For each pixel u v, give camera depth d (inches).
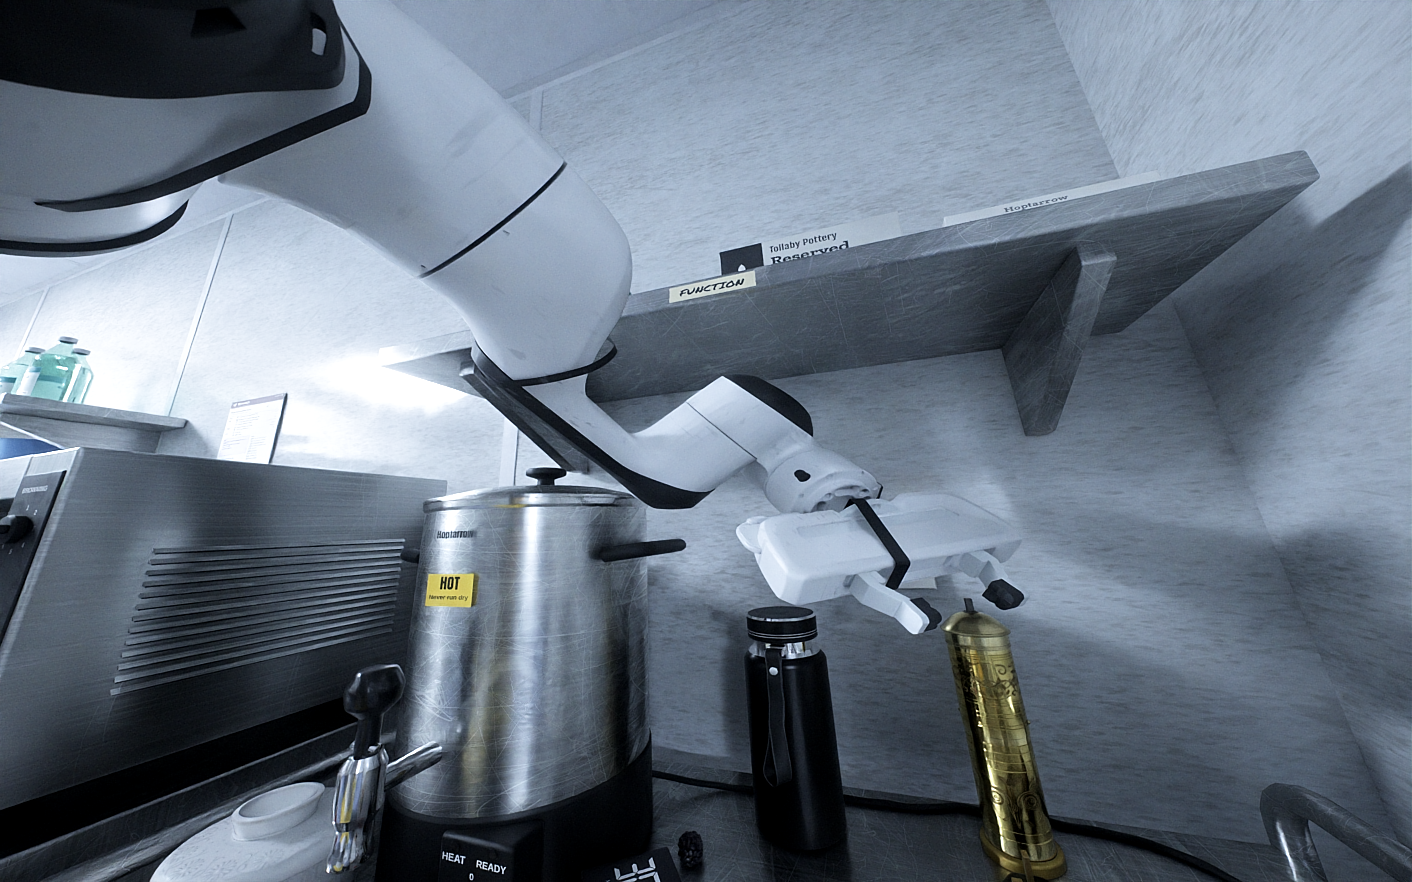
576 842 13.50
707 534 26.35
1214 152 18.18
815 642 22.99
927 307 18.74
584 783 14.12
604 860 13.90
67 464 16.75
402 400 38.10
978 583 21.40
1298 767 16.66
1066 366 17.89
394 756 14.78
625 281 9.86
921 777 20.16
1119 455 20.94
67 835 14.50
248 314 50.21
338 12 5.82
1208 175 12.98
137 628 17.43
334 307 45.08
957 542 12.45
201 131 5.08
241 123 5.34
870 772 20.81
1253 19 15.75
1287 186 12.39
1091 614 19.75
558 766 13.85
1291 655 17.47
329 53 4.98
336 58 5.03
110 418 43.47
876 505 13.67
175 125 4.73
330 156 6.30
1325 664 17.07
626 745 15.58
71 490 16.53
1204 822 17.06
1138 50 21.35
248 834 12.33
